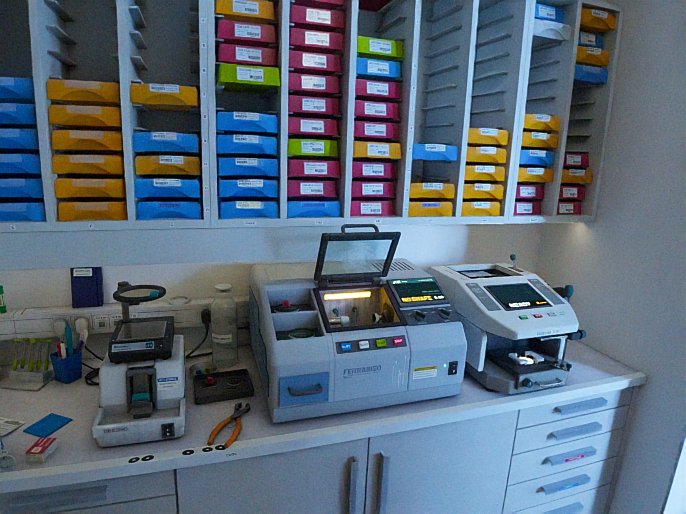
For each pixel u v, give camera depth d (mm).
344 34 1284
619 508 1589
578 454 1452
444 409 1251
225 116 1191
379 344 1183
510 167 1495
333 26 1250
